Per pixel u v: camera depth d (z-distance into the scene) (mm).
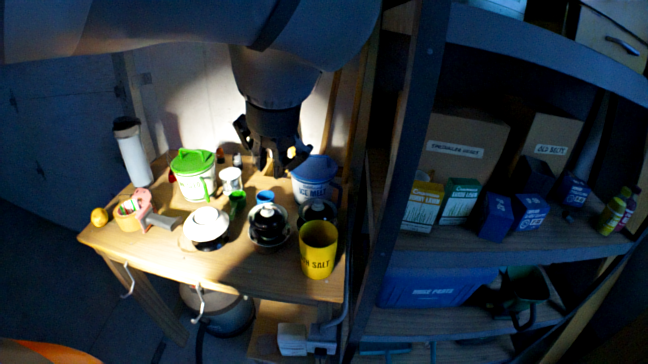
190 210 698
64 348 137
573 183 616
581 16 303
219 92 884
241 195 752
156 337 1011
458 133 613
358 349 1033
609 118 682
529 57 284
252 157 917
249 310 1134
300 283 534
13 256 1069
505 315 731
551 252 485
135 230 588
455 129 609
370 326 751
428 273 659
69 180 1146
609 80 273
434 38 288
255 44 134
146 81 862
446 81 752
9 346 69
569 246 489
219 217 561
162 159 928
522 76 709
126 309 1095
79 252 1326
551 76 691
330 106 831
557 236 522
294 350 884
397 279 658
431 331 730
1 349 58
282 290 514
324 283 539
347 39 176
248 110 303
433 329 736
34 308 853
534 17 410
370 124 851
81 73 789
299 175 688
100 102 862
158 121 960
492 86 742
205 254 571
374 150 861
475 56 700
